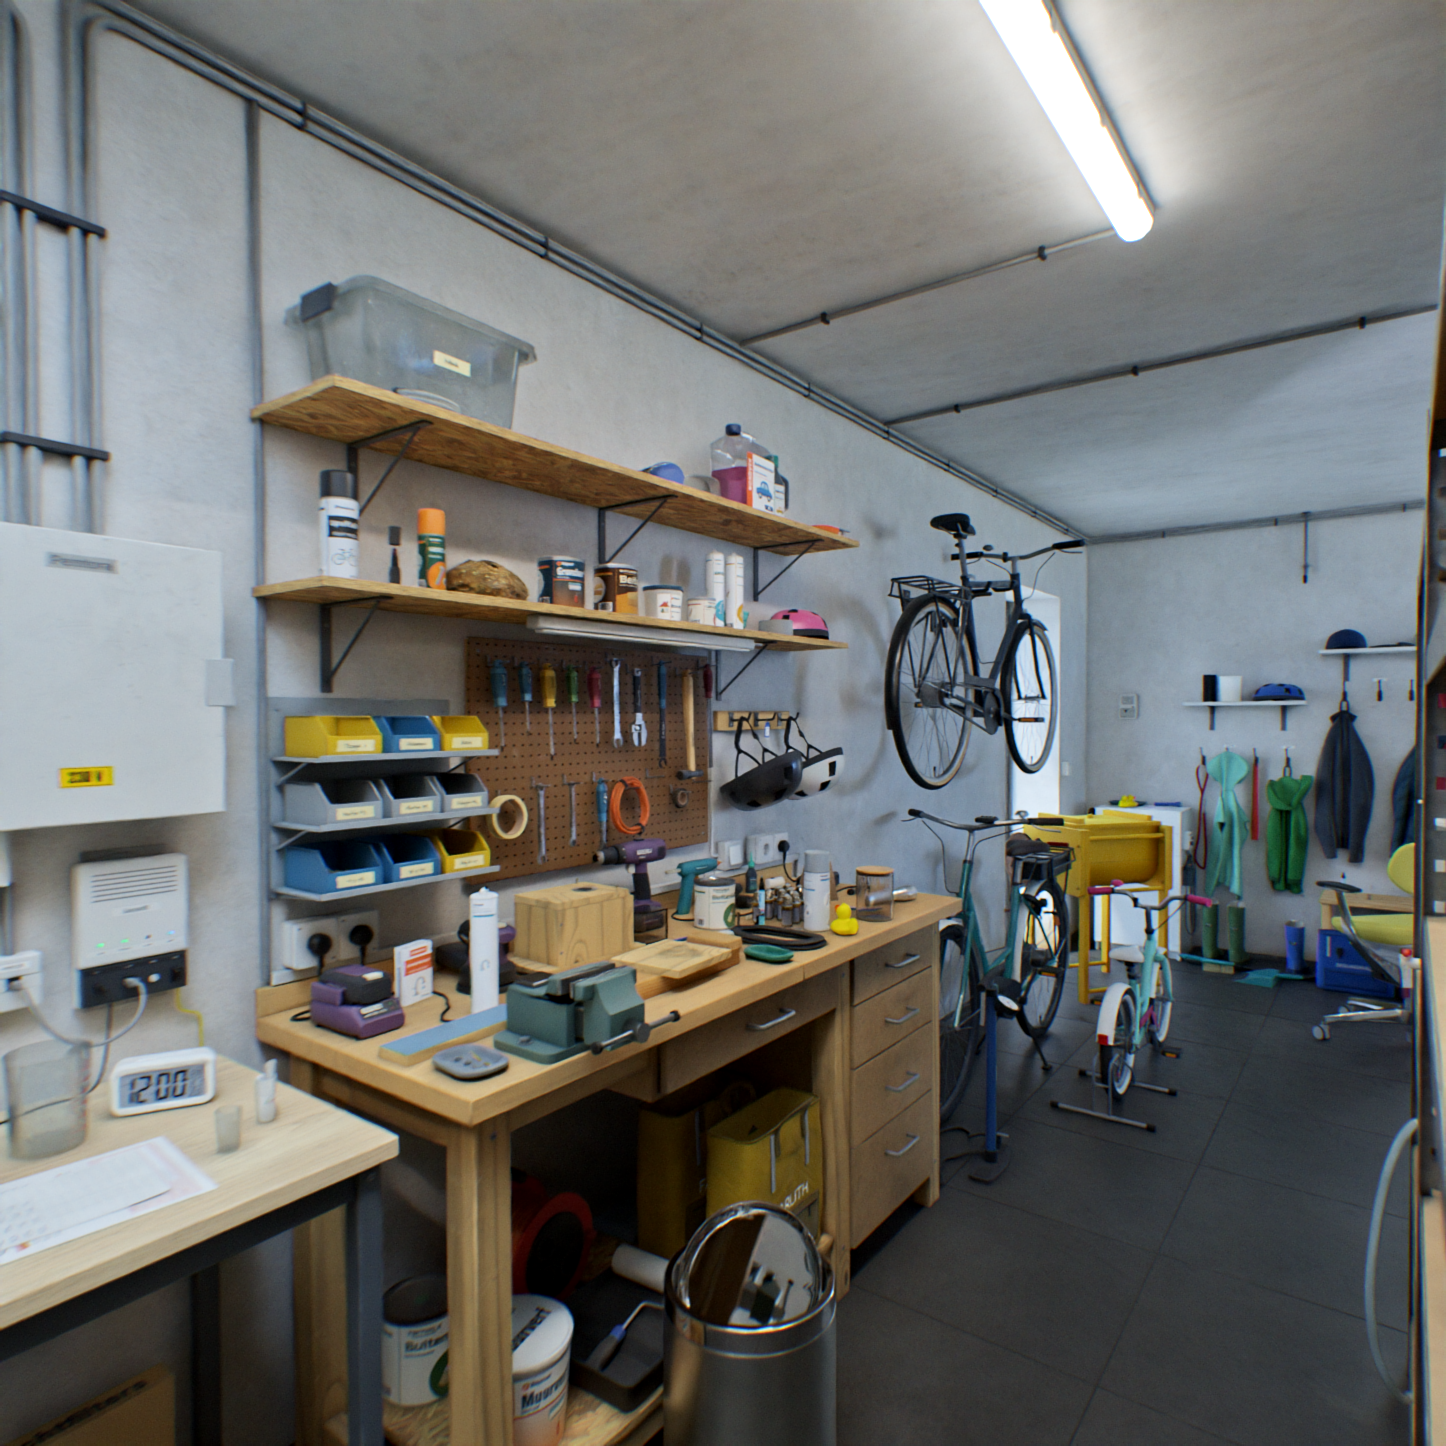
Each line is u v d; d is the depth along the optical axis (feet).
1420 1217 3.487
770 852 9.631
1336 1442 5.963
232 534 5.347
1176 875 17.601
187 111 5.129
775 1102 7.432
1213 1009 14.752
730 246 7.412
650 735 8.206
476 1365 4.510
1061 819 11.054
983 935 14.981
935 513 13.299
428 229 6.394
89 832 4.780
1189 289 8.181
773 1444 4.997
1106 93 5.602
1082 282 8.044
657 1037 5.322
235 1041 5.389
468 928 5.980
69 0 4.623
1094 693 19.586
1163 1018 13.484
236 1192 3.688
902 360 9.796
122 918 4.784
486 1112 4.332
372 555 6.072
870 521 11.693
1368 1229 8.431
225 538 5.316
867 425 11.460
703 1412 5.055
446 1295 5.815
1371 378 10.356
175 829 5.115
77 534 4.409
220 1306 5.145
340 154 5.864
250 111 5.380
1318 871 17.236
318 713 5.740
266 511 5.505
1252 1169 9.551
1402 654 16.423
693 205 6.816
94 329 4.717
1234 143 6.095
